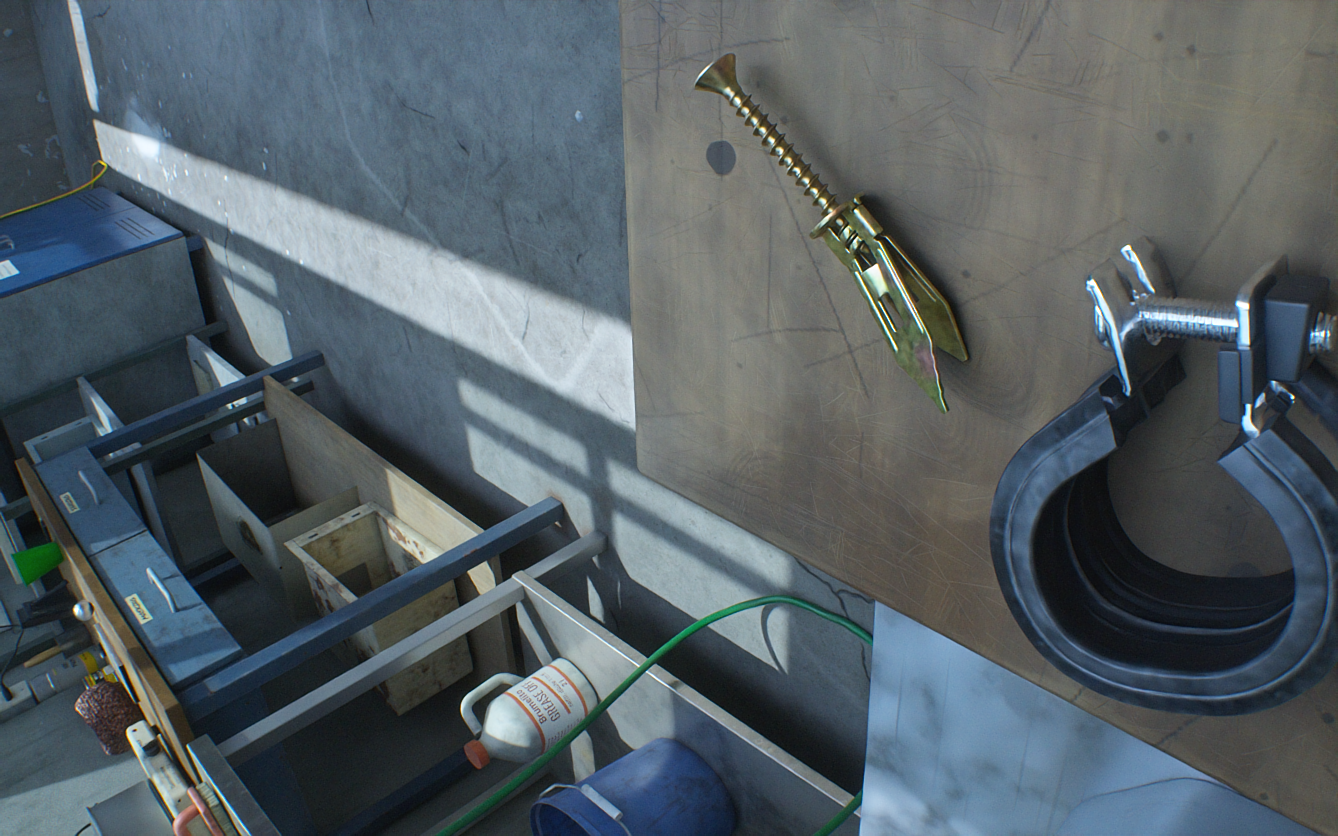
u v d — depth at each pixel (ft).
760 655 5.671
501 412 6.758
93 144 12.603
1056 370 0.526
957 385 0.580
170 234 9.988
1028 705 1.320
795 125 0.591
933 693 1.453
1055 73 0.457
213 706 5.127
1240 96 0.395
